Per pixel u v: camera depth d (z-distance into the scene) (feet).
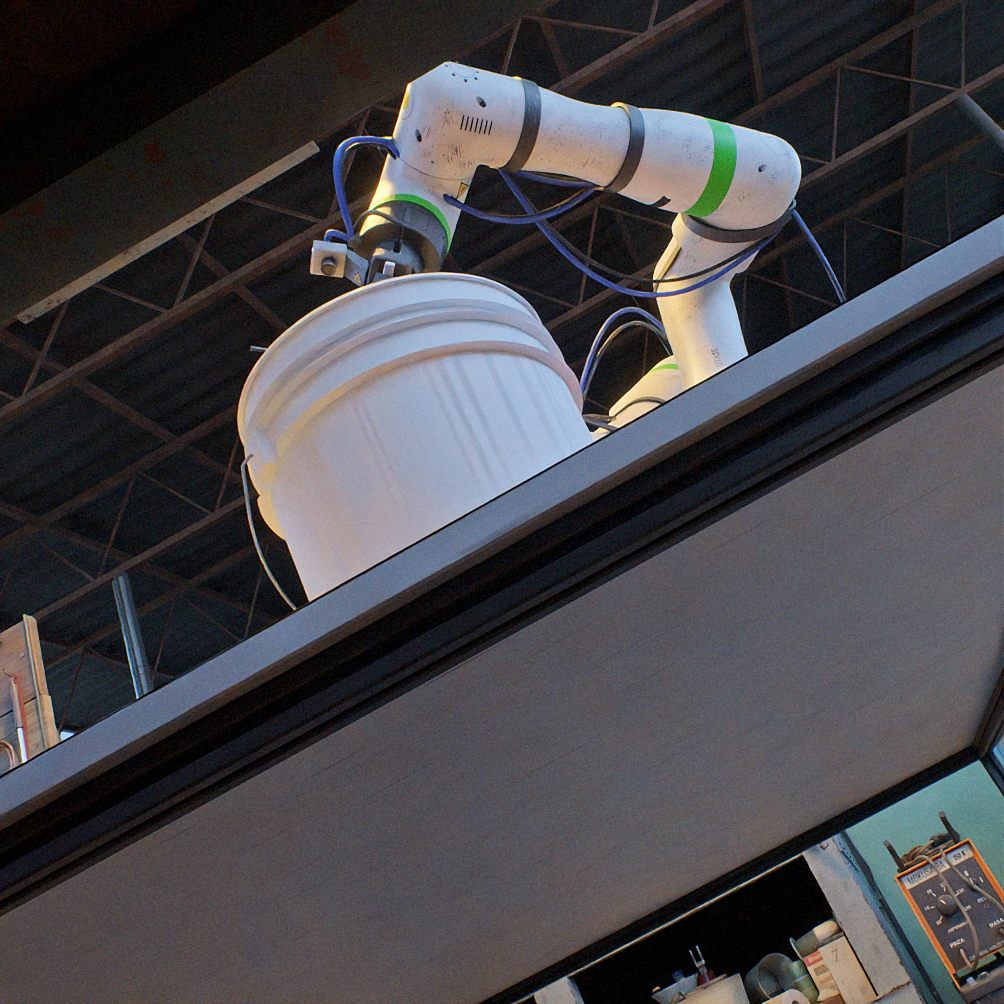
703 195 4.176
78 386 18.365
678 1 17.290
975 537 2.672
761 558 2.115
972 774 14.281
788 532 2.057
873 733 4.638
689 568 1.989
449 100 3.643
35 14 1.055
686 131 4.064
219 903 2.500
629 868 4.871
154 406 20.151
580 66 17.550
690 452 1.557
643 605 2.049
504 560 1.576
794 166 4.300
